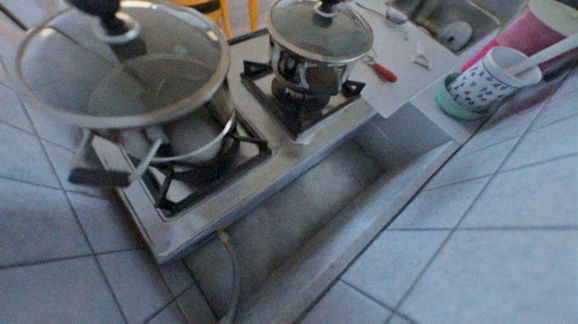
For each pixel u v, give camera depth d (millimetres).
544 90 330
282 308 227
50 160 253
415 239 205
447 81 417
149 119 149
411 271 167
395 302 150
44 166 237
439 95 389
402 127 444
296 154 378
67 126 346
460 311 112
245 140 320
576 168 145
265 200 478
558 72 362
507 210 154
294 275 302
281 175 353
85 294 179
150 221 295
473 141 347
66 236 201
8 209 168
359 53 288
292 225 462
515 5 924
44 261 167
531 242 119
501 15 972
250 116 400
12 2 507
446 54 619
